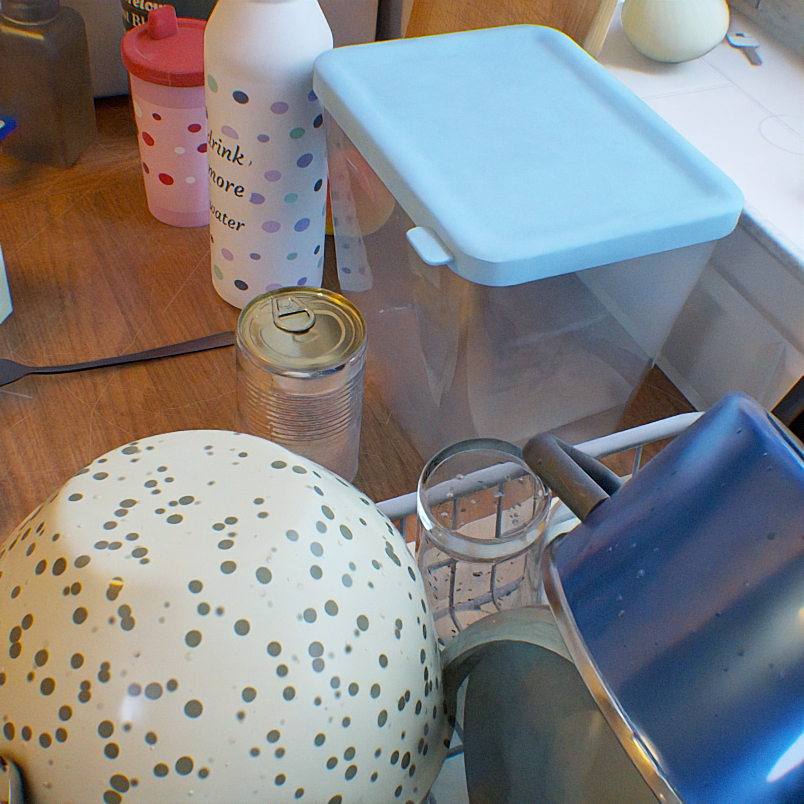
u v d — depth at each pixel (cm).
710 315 75.3
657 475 39.9
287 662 35.6
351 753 36.8
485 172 60.9
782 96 81.5
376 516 42.1
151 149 83.3
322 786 36.3
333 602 37.2
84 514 38.2
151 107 80.6
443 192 58.8
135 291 81.7
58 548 37.0
